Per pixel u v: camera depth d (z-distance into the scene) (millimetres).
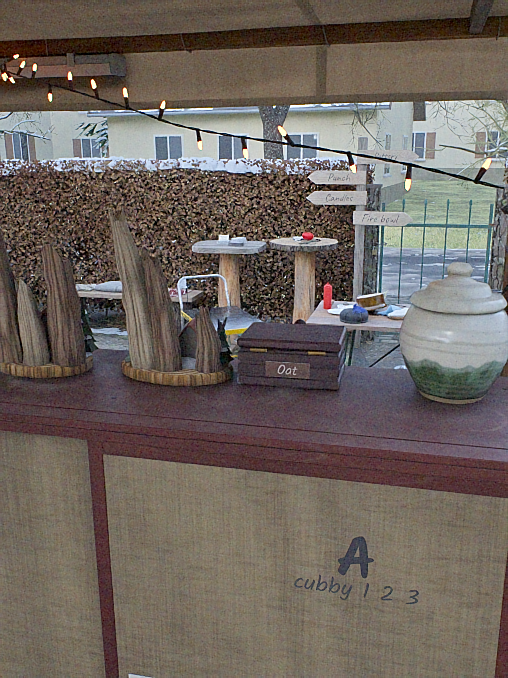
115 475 677
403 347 702
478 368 663
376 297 4541
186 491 662
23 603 771
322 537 638
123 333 7061
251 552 662
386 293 8820
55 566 746
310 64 1772
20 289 764
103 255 7305
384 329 4266
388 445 597
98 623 752
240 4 1483
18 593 769
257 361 743
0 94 2011
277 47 1780
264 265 6851
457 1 1510
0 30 1744
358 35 1669
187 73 1855
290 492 634
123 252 741
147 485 671
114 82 1918
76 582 744
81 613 754
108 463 675
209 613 693
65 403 701
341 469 614
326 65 1762
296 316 6289
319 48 1755
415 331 681
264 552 658
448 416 661
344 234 6600
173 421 652
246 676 703
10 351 789
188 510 667
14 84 1989
